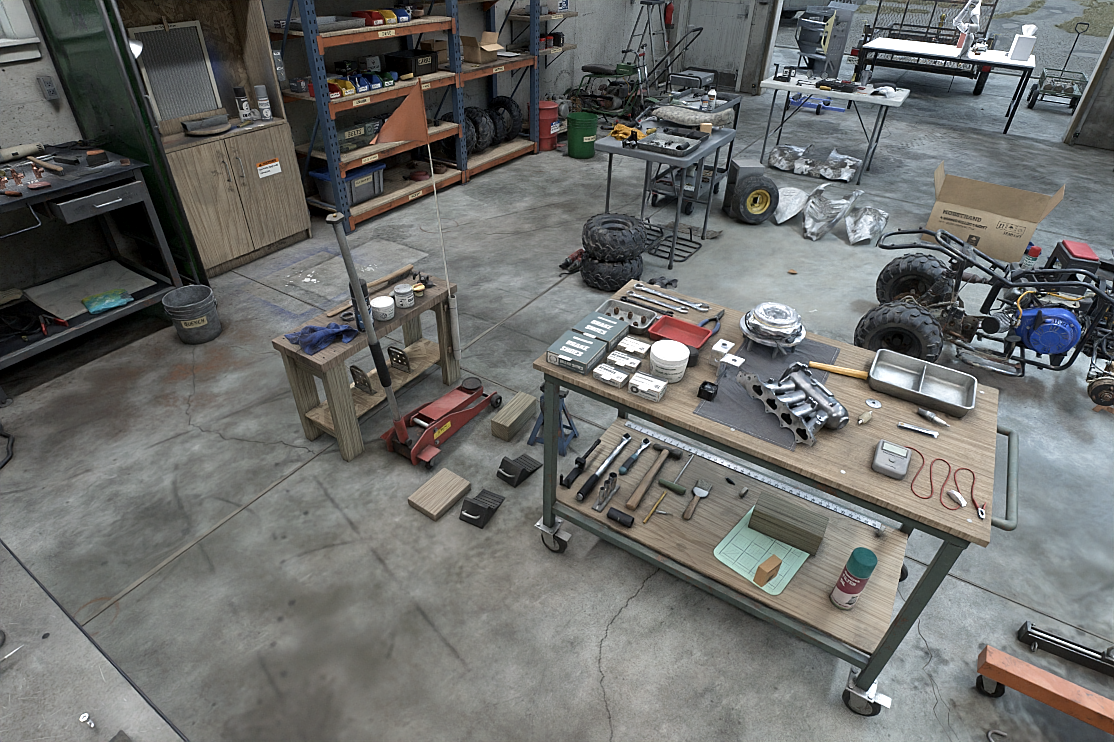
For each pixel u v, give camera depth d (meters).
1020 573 2.058
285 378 2.888
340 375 2.239
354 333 2.275
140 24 3.136
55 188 2.554
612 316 1.847
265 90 3.595
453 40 4.495
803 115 7.517
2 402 2.672
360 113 4.695
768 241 4.308
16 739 0.755
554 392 1.695
